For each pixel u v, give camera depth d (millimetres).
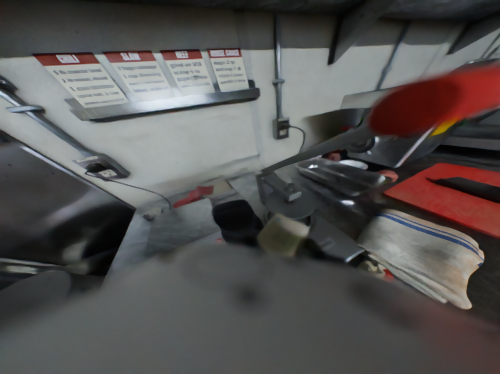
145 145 442
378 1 349
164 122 422
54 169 384
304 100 575
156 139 444
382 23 496
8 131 311
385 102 57
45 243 517
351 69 569
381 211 360
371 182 480
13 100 277
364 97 387
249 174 704
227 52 373
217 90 419
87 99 318
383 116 60
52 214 460
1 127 303
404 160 495
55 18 248
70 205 464
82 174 424
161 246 331
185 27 316
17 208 409
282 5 339
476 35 663
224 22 336
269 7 338
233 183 644
